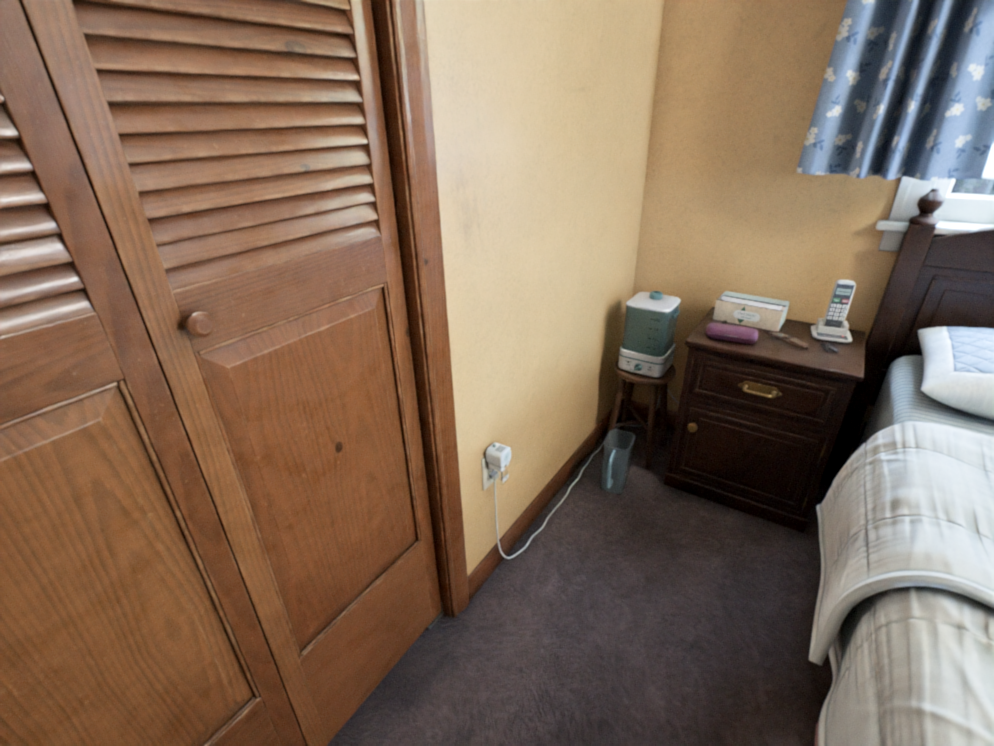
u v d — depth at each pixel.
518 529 1.688
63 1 0.492
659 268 2.034
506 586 1.551
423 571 1.318
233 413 0.757
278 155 0.726
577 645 1.376
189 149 0.621
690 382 1.726
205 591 0.796
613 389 2.250
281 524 0.883
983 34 1.183
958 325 1.545
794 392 1.548
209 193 0.657
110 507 0.642
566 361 1.715
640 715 1.215
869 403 1.763
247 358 0.752
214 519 0.768
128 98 0.555
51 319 0.547
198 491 0.735
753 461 1.714
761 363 1.570
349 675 1.157
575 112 1.345
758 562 1.615
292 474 0.876
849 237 1.649
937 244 1.490
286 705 1.004
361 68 0.791
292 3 0.692
